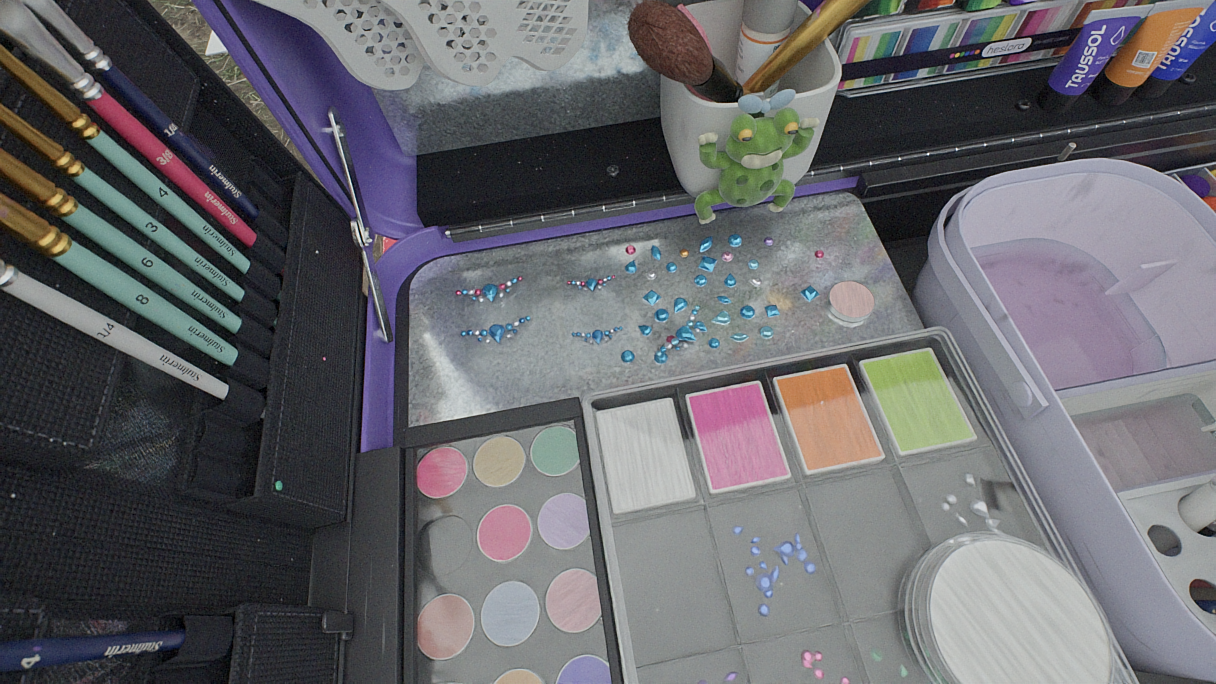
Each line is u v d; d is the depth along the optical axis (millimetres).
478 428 278
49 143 154
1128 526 219
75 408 152
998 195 315
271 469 211
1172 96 358
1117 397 286
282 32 256
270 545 223
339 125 286
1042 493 264
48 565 148
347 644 230
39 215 155
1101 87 345
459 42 256
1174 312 311
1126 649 246
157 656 166
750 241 347
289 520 232
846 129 347
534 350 316
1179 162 388
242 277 229
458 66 264
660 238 351
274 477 211
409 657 231
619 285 335
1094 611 207
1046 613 207
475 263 347
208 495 193
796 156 292
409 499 262
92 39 185
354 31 246
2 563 138
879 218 381
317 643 212
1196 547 218
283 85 252
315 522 241
